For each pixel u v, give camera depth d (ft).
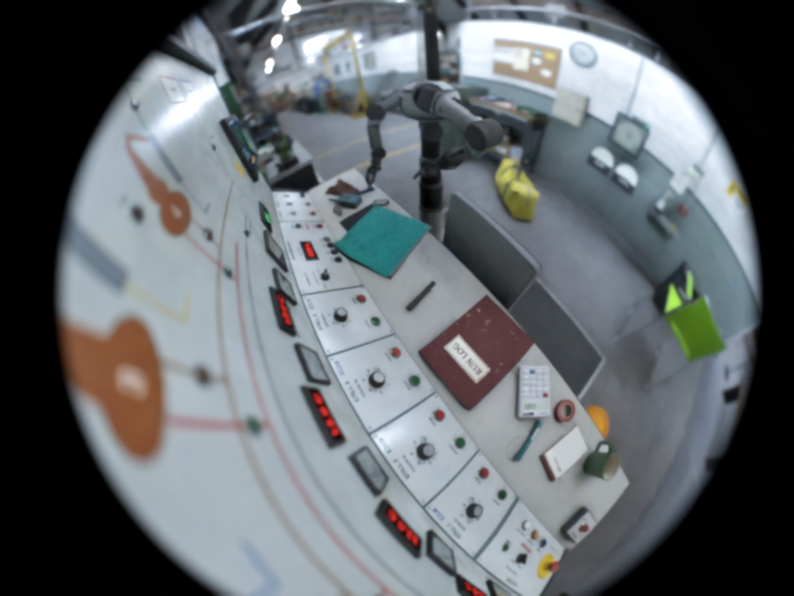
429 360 1.742
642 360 3.302
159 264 0.292
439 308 2.042
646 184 3.061
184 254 0.420
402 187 7.145
